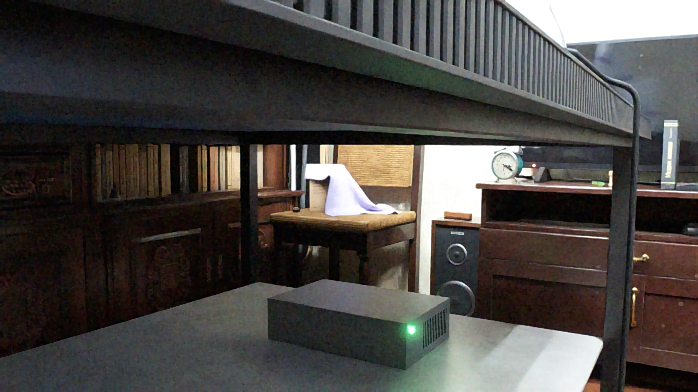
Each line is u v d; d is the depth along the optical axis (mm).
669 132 1598
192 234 1986
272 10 122
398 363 1267
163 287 1889
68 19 124
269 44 152
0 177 1467
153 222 1847
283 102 192
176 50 151
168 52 149
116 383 1166
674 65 1705
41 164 1571
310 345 1392
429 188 2412
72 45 125
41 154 1721
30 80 118
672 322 1600
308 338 1393
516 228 1830
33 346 1513
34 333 1509
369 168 2433
